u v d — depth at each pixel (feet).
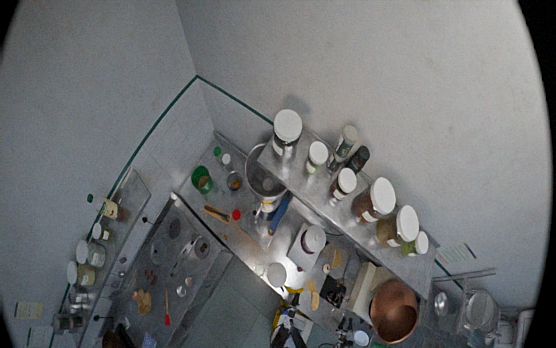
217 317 6.121
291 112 2.100
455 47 0.662
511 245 0.725
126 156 2.787
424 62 0.949
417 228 1.590
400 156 1.745
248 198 4.862
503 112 0.502
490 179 0.839
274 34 1.825
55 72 0.970
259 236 4.396
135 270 3.999
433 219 1.832
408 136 1.506
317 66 1.791
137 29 1.910
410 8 0.778
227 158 4.825
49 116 1.077
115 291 3.328
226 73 2.971
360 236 2.138
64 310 1.725
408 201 2.055
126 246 3.526
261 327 6.040
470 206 1.197
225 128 4.747
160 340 3.411
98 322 2.910
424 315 2.305
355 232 2.159
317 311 3.845
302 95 2.256
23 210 0.852
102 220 2.565
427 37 0.809
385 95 1.442
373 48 1.229
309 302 3.931
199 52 2.976
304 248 3.873
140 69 2.329
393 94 1.367
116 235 2.550
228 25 2.104
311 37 1.579
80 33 1.103
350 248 4.379
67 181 1.640
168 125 3.562
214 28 2.289
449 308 2.372
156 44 2.379
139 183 2.933
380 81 1.389
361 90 1.614
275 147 2.256
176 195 4.760
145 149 3.194
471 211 1.208
